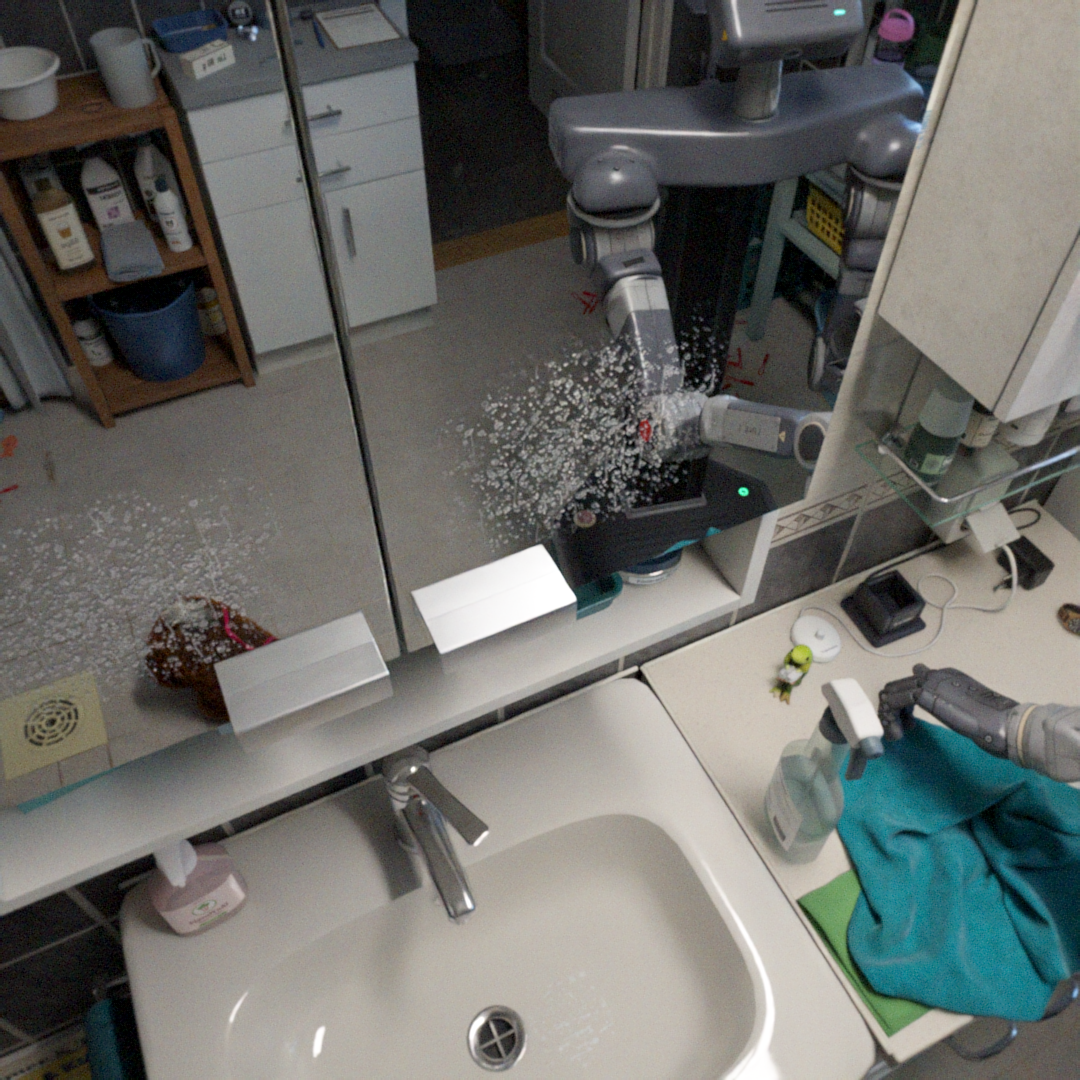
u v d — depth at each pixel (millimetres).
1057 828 984
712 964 982
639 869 1064
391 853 984
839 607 1185
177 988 901
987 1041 1650
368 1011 1010
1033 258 683
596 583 795
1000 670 1126
